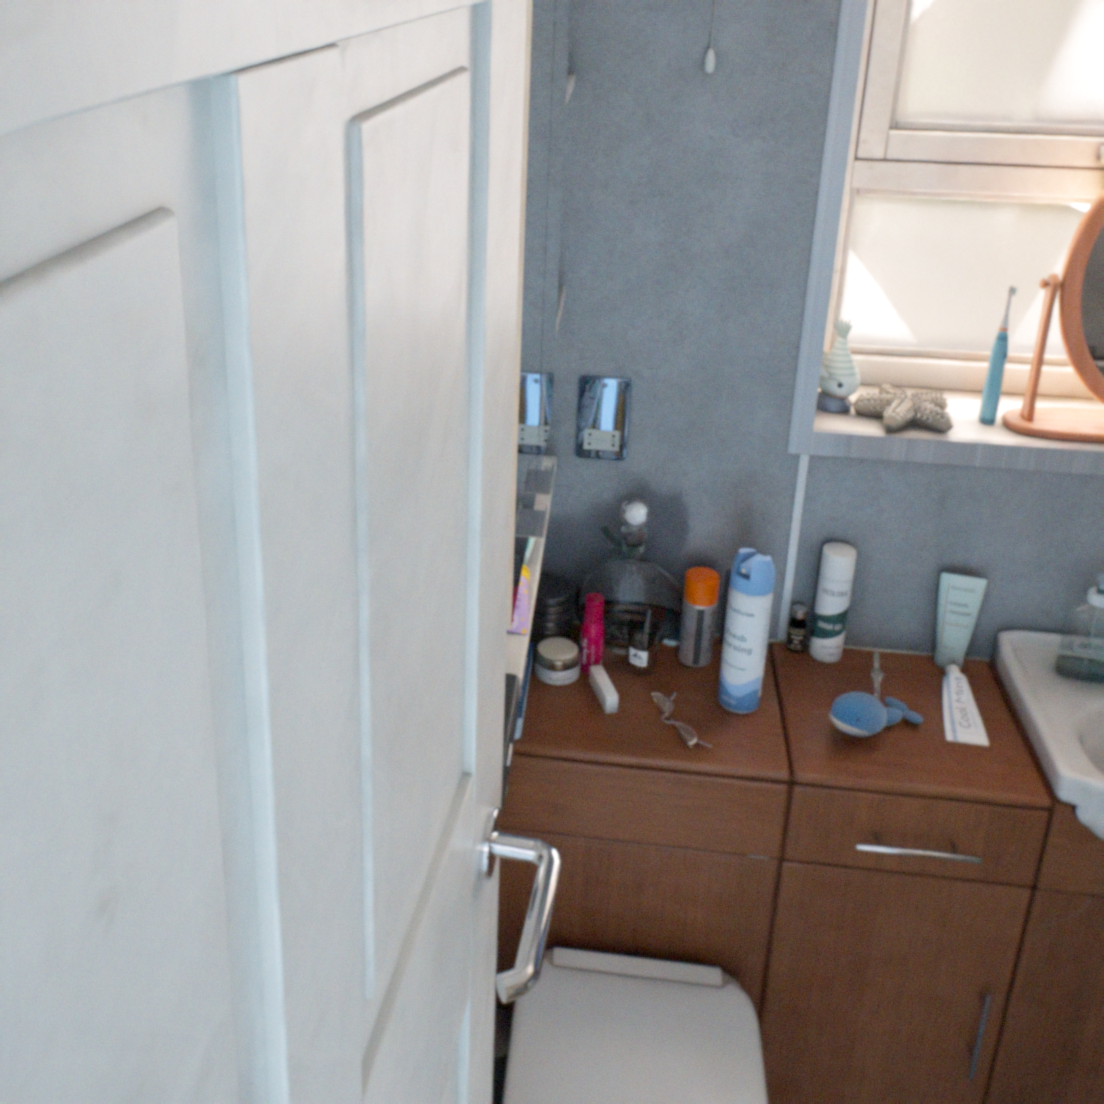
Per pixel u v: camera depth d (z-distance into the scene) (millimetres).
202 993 373
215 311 344
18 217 245
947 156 1966
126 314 285
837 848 1763
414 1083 702
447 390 633
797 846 1772
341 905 508
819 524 1972
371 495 508
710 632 1953
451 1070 857
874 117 1961
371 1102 598
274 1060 453
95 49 253
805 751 1778
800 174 1782
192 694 344
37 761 264
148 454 303
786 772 1735
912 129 1983
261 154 347
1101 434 1885
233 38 320
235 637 383
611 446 1971
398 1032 645
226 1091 402
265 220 354
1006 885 1749
